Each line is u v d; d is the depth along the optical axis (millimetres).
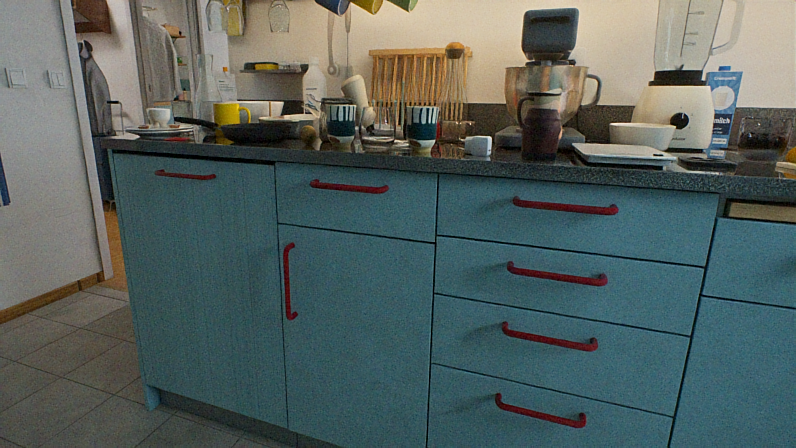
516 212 971
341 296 1190
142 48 4165
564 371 1016
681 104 1135
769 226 812
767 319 848
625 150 948
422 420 1190
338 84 1706
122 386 1754
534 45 1081
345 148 1137
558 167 900
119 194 1404
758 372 874
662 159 852
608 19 1342
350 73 1678
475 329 1072
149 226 1390
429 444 1200
